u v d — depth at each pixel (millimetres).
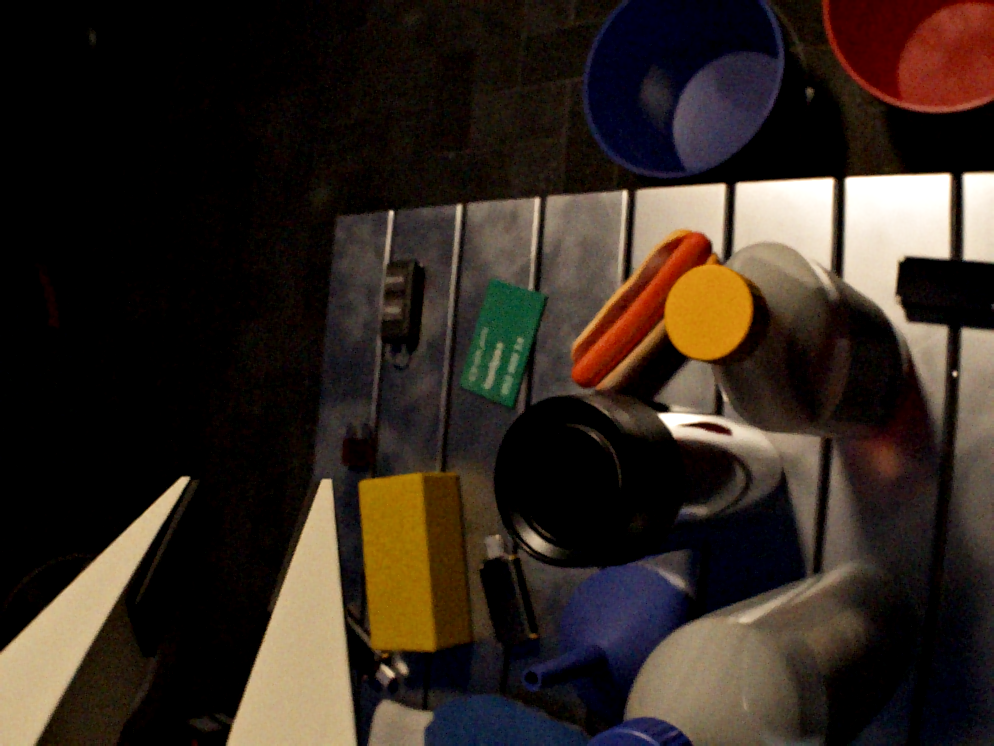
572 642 592
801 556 538
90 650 108
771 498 534
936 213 502
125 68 2487
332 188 1880
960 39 1134
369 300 773
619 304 598
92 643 108
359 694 757
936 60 1155
